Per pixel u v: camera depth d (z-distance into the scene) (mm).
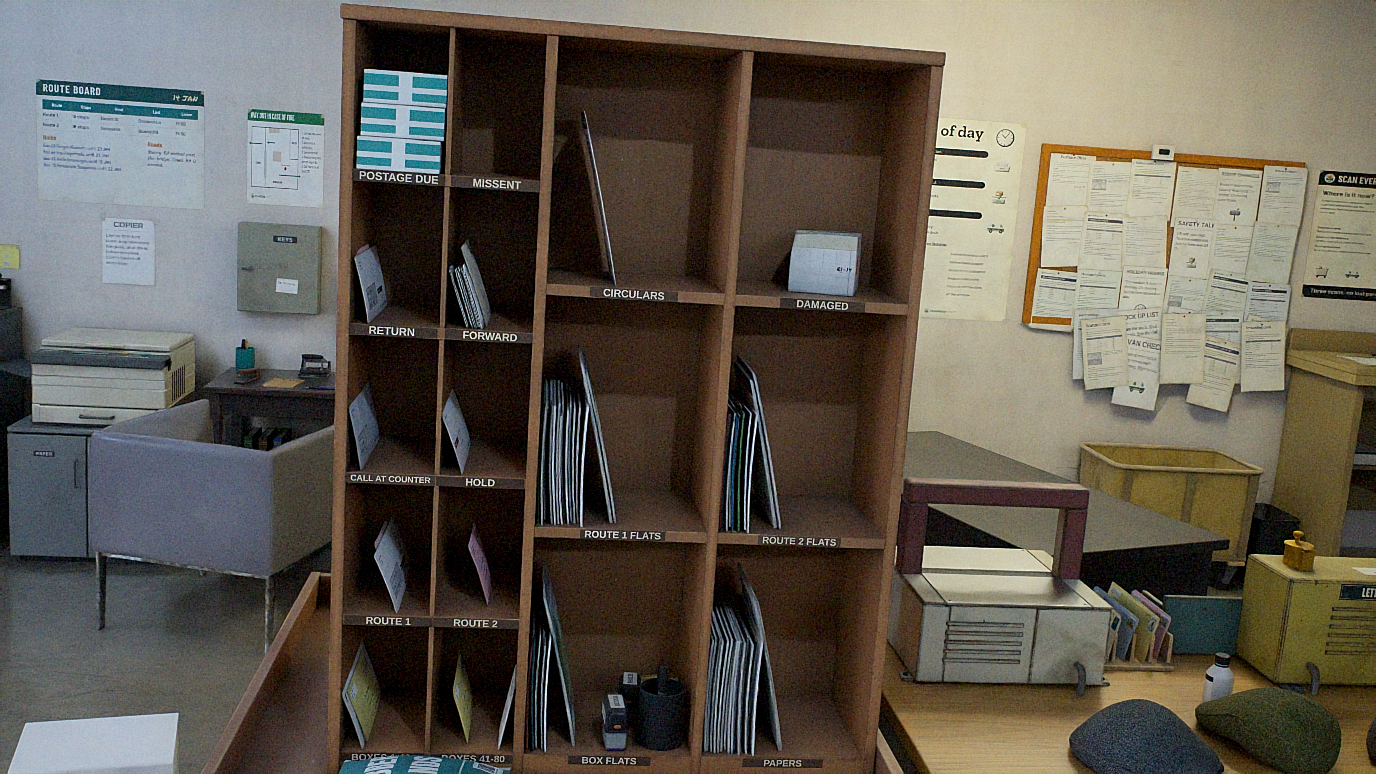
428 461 2206
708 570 2199
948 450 4318
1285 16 6082
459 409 2325
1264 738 2342
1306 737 2323
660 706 2256
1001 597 2649
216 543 4520
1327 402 6080
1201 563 3493
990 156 6049
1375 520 6603
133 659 4472
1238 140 6166
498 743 2243
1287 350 6385
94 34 5541
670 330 2390
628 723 2254
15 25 5502
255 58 5628
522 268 2341
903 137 2232
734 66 2135
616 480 2430
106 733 3347
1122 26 6008
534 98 2289
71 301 5728
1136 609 2881
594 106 2303
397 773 2062
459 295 2096
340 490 2107
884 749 2282
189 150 5665
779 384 2430
